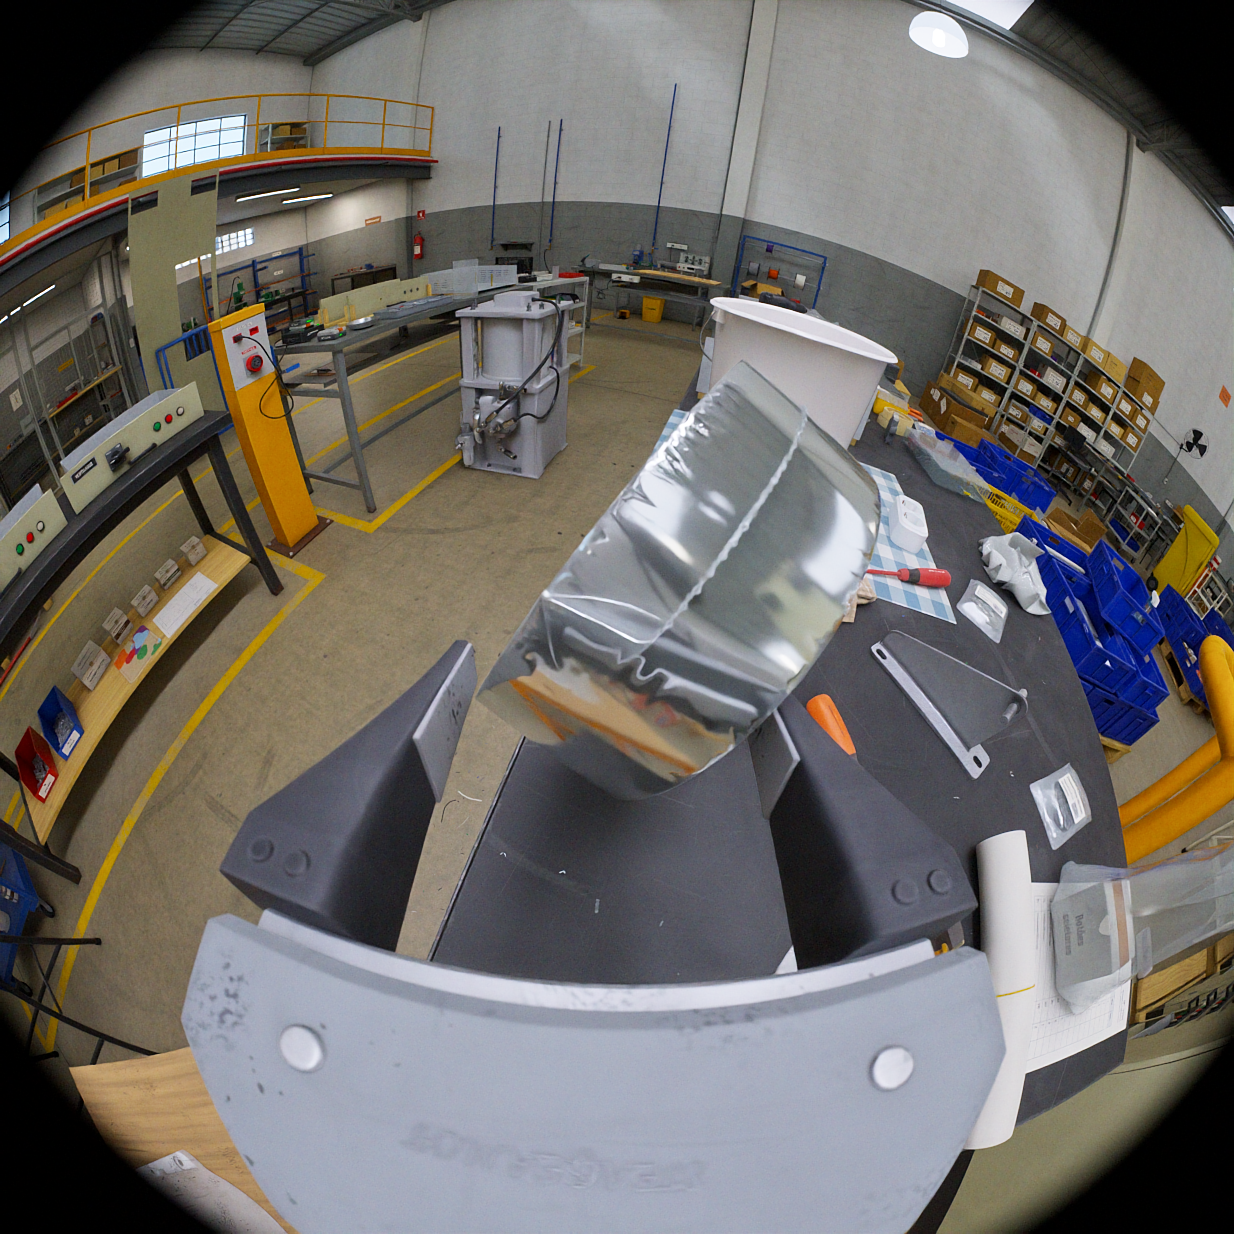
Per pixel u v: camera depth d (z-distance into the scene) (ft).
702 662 0.264
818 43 6.008
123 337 7.104
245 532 4.037
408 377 10.728
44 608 3.564
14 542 1.090
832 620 0.263
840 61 6.477
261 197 10.414
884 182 10.695
